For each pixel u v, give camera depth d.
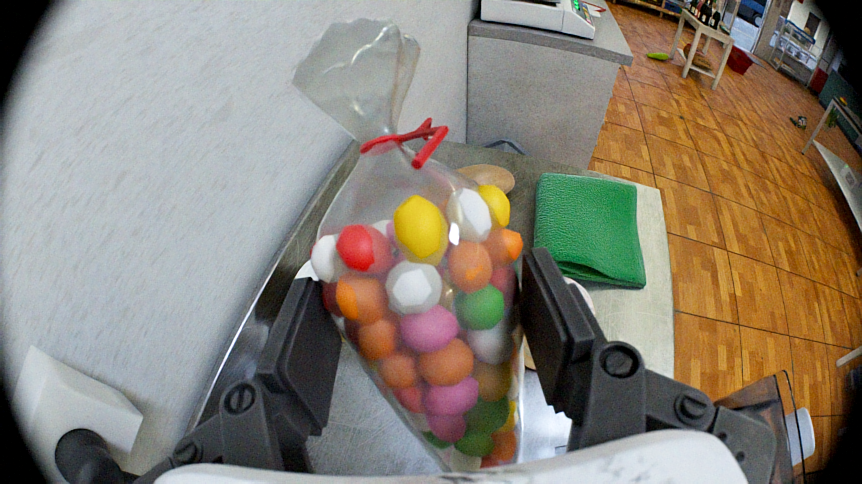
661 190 1.626
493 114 1.201
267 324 0.342
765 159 1.830
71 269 0.131
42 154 0.096
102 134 0.138
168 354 0.229
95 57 0.111
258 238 0.335
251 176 0.303
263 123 0.298
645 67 2.613
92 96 0.121
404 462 0.284
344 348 0.357
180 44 0.174
